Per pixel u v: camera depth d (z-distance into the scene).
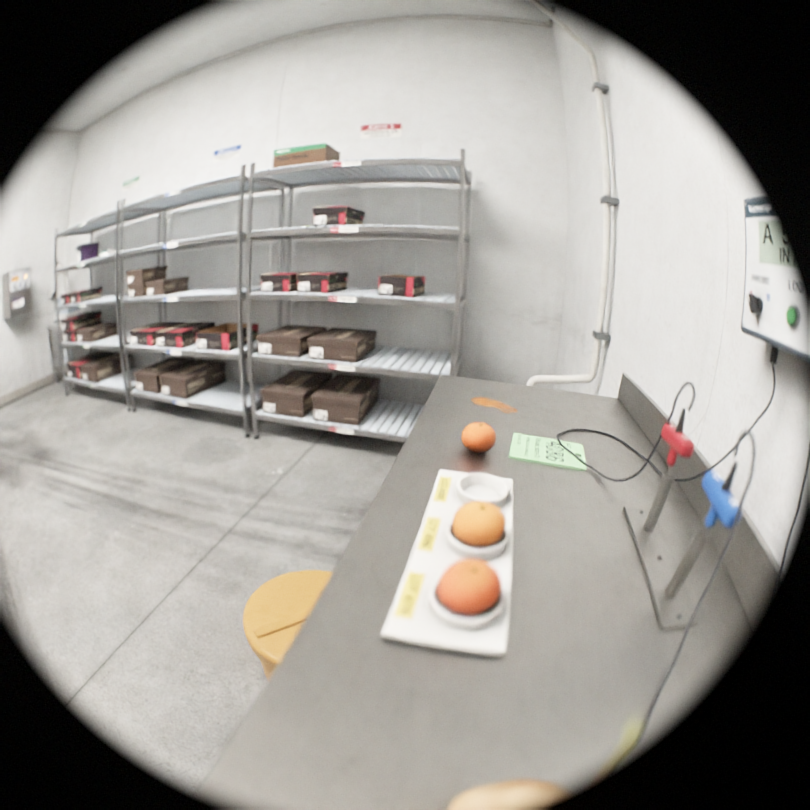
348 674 0.296
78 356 4.024
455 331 2.111
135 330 2.789
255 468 2.338
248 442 2.657
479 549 0.432
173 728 0.743
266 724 0.232
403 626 0.342
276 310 3.055
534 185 2.241
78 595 1.146
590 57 0.942
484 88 2.052
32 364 3.382
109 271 3.439
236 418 3.032
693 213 0.607
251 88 2.427
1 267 2.576
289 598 0.941
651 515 0.458
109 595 1.210
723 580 0.337
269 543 1.710
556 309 2.492
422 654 0.320
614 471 0.648
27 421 2.656
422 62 2.072
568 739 0.205
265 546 1.687
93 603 1.138
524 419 0.878
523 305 2.550
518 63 1.887
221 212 2.893
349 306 2.888
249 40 2.119
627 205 1.079
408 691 0.279
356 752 0.215
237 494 2.061
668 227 0.765
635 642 0.294
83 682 0.765
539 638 0.327
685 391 0.711
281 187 2.575
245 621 0.846
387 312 2.828
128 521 1.698
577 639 0.317
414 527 0.514
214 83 2.461
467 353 2.770
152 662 0.973
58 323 3.097
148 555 1.500
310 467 2.392
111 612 1.129
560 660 0.296
